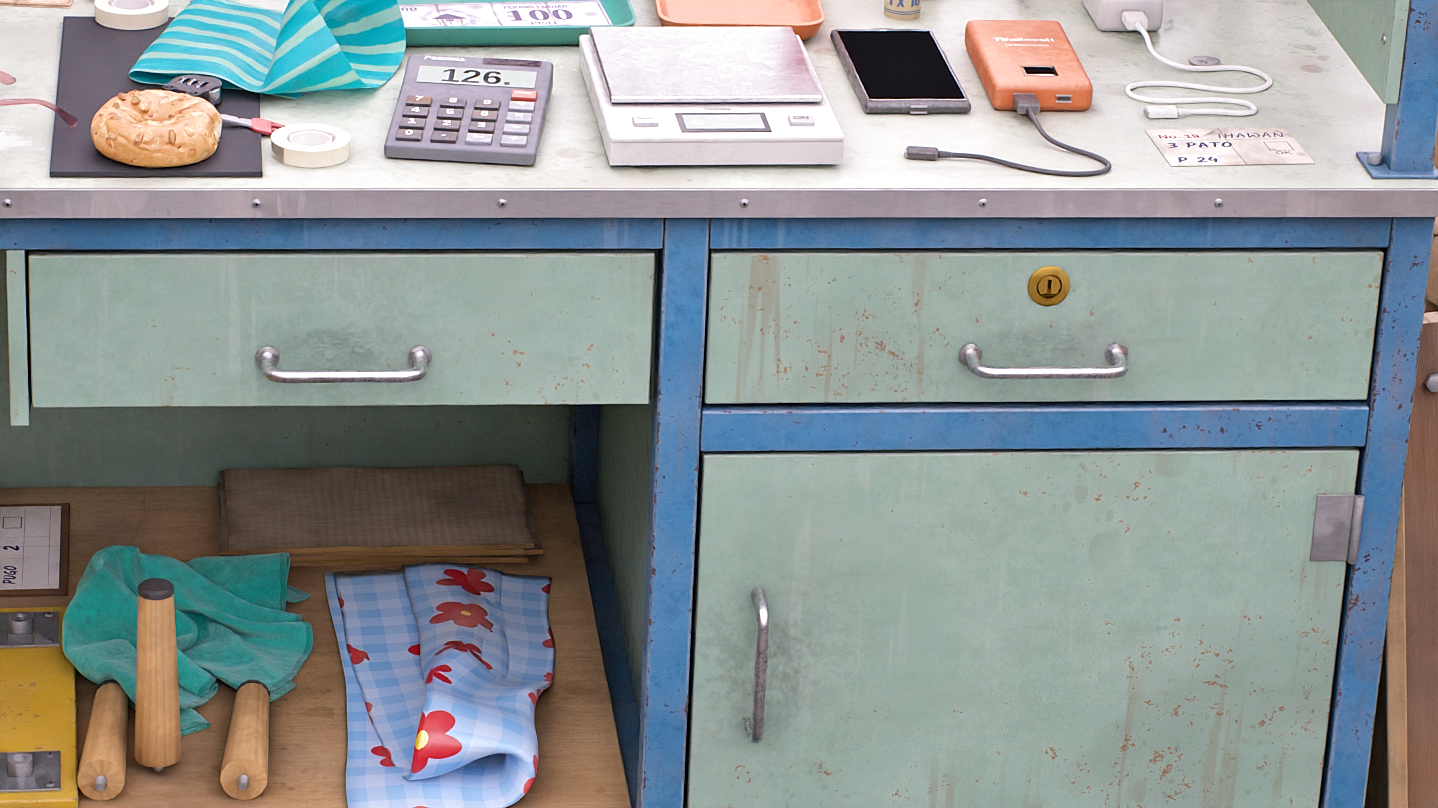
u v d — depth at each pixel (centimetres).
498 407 346.2
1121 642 291.3
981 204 274.6
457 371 277.2
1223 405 284.9
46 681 308.1
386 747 302.5
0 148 273.3
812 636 288.3
